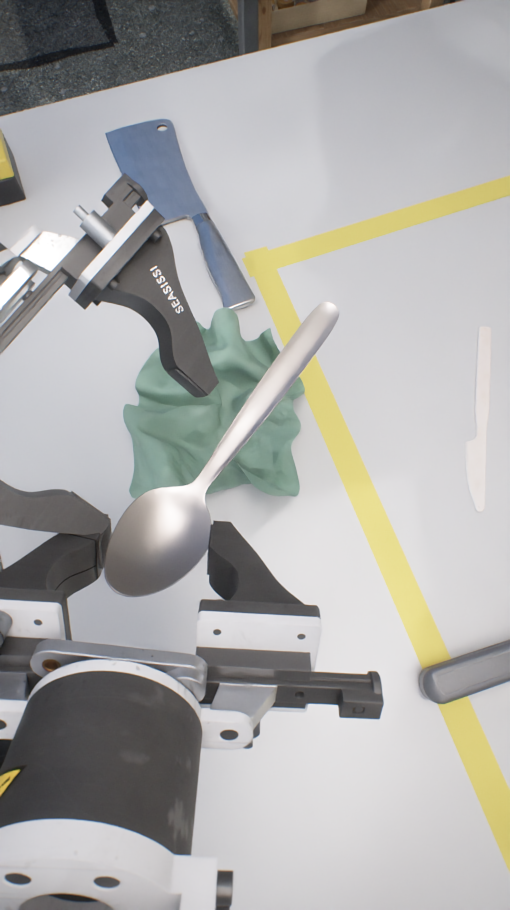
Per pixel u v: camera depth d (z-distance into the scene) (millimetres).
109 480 514
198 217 600
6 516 231
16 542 494
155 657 180
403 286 587
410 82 688
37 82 1797
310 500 509
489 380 546
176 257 598
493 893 410
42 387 545
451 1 1751
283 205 622
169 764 154
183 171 629
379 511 506
